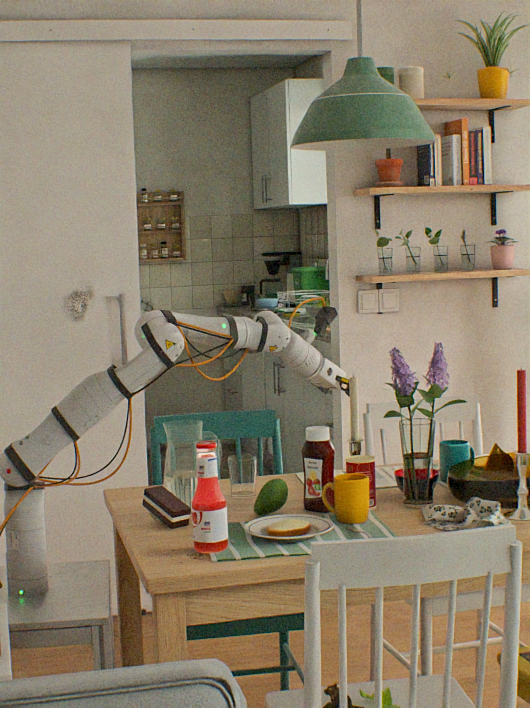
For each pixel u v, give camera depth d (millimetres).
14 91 4189
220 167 7916
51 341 4290
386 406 3503
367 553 1943
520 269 4619
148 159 7792
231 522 2638
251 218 7995
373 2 4554
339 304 4612
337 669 3811
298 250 8093
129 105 4295
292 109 7004
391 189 4419
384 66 4584
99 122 4273
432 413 2688
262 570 2284
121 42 4270
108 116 4279
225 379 8003
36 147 4224
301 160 7041
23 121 4206
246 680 3747
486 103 4488
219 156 7908
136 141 7764
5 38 4149
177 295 7910
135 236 4337
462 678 3681
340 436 4679
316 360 2860
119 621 3023
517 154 4751
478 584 2446
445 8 4628
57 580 2711
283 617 3036
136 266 4347
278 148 7229
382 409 3499
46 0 4249
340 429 4674
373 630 3509
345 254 4603
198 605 2299
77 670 3880
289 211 8056
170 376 7940
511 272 4566
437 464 3143
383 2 4564
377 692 2005
